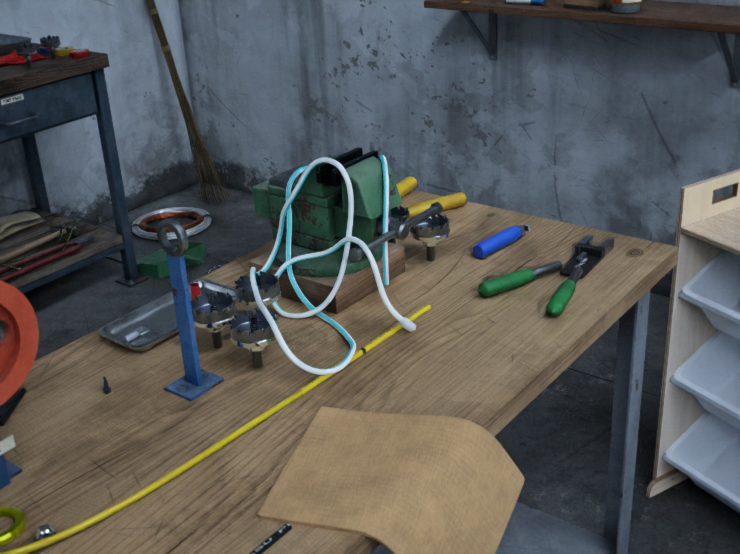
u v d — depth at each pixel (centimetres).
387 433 111.4
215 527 98.9
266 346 132.8
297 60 388.5
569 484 237.1
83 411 120.1
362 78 371.2
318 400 119.8
